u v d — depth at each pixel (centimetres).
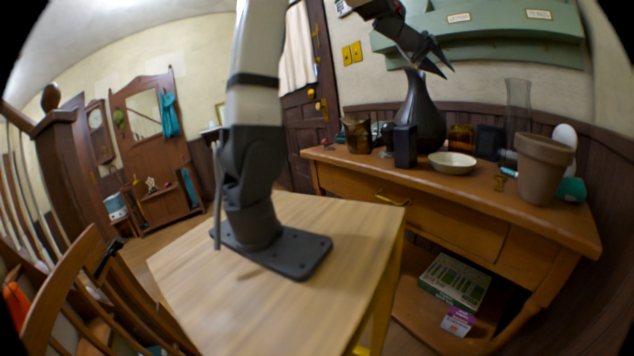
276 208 34.3
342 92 105.5
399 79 71.7
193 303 16.0
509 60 32.1
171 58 162.2
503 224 22.9
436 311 56.5
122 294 38.6
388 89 78.9
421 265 78.9
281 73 154.8
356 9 28.6
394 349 63.5
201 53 182.3
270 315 14.9
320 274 19.0
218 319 14.4
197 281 19.0
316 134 148.9
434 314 55.7
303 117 158.6
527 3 13.1
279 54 18.5
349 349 13.5
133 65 133.7
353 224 26.5
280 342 12.5
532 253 18.6
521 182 20.4
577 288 12.2
